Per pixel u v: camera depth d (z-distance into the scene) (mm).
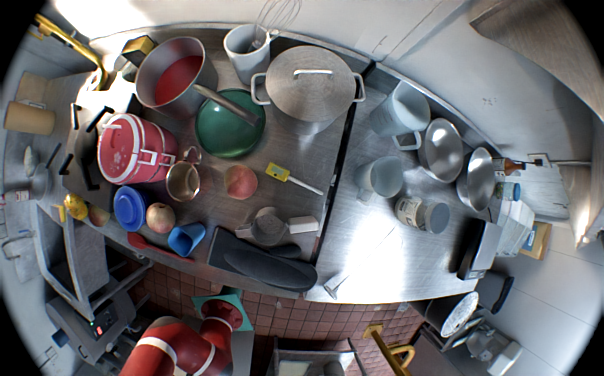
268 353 1462
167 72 350
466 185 444
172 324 317
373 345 1652
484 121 392
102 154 228
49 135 266
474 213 576
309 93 309
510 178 663
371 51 344
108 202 313
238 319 645
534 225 882
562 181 307
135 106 331
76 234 402
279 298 1419
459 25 163
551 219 768
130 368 117
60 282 317
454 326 916
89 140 269
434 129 478
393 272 527
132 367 121
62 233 457
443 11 154
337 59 316
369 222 496
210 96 294
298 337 1489
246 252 432
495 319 1066
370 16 238
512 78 184
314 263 497
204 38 337
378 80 415
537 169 403
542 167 350
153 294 1242
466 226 572
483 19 118
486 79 243
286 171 437
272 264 440
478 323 1175
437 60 281
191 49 328
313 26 307
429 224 359
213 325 518
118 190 315
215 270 446
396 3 185
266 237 433
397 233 515
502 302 1071
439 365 1105
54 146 285
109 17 164
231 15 284
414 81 395
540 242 778
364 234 497
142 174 288
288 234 466
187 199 338
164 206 379
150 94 331
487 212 596
